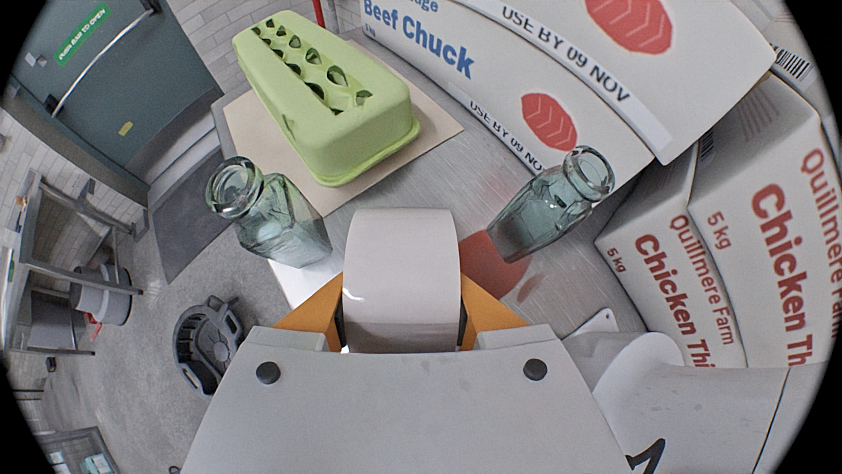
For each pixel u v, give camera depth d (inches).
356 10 31.91
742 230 2.49
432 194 8.53
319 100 6.38
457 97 9.77
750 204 2.14
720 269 3.36
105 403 23.52
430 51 8.96
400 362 2.11
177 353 29.62
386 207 5.19
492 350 2.23
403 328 3.85
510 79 6.96
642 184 7.50
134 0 12.60
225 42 32.31
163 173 47.92
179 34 26.12
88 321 30.98
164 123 39.00
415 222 4.55
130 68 22.36
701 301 4.31
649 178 7.16
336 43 7.29
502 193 8.66
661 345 4.15
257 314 39.06
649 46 2.88
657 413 2.46
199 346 35.54
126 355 31.22
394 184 8.60
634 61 3.42
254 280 41.03
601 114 5.17
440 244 4.20
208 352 35.27
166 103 35.93
